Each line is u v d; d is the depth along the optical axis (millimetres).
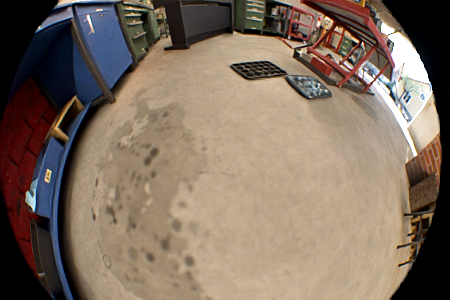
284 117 523
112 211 338
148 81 768
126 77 914
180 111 558
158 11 1393
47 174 188
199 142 470
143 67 976
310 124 504
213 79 693
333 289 147
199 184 393
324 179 375
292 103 576
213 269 266
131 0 400
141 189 385
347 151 426
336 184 359
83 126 614
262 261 270
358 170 372
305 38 1614
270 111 542
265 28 1543
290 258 262
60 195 335
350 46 1543
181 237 314
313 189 362
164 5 619
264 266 261
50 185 197
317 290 172
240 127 498
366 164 380
